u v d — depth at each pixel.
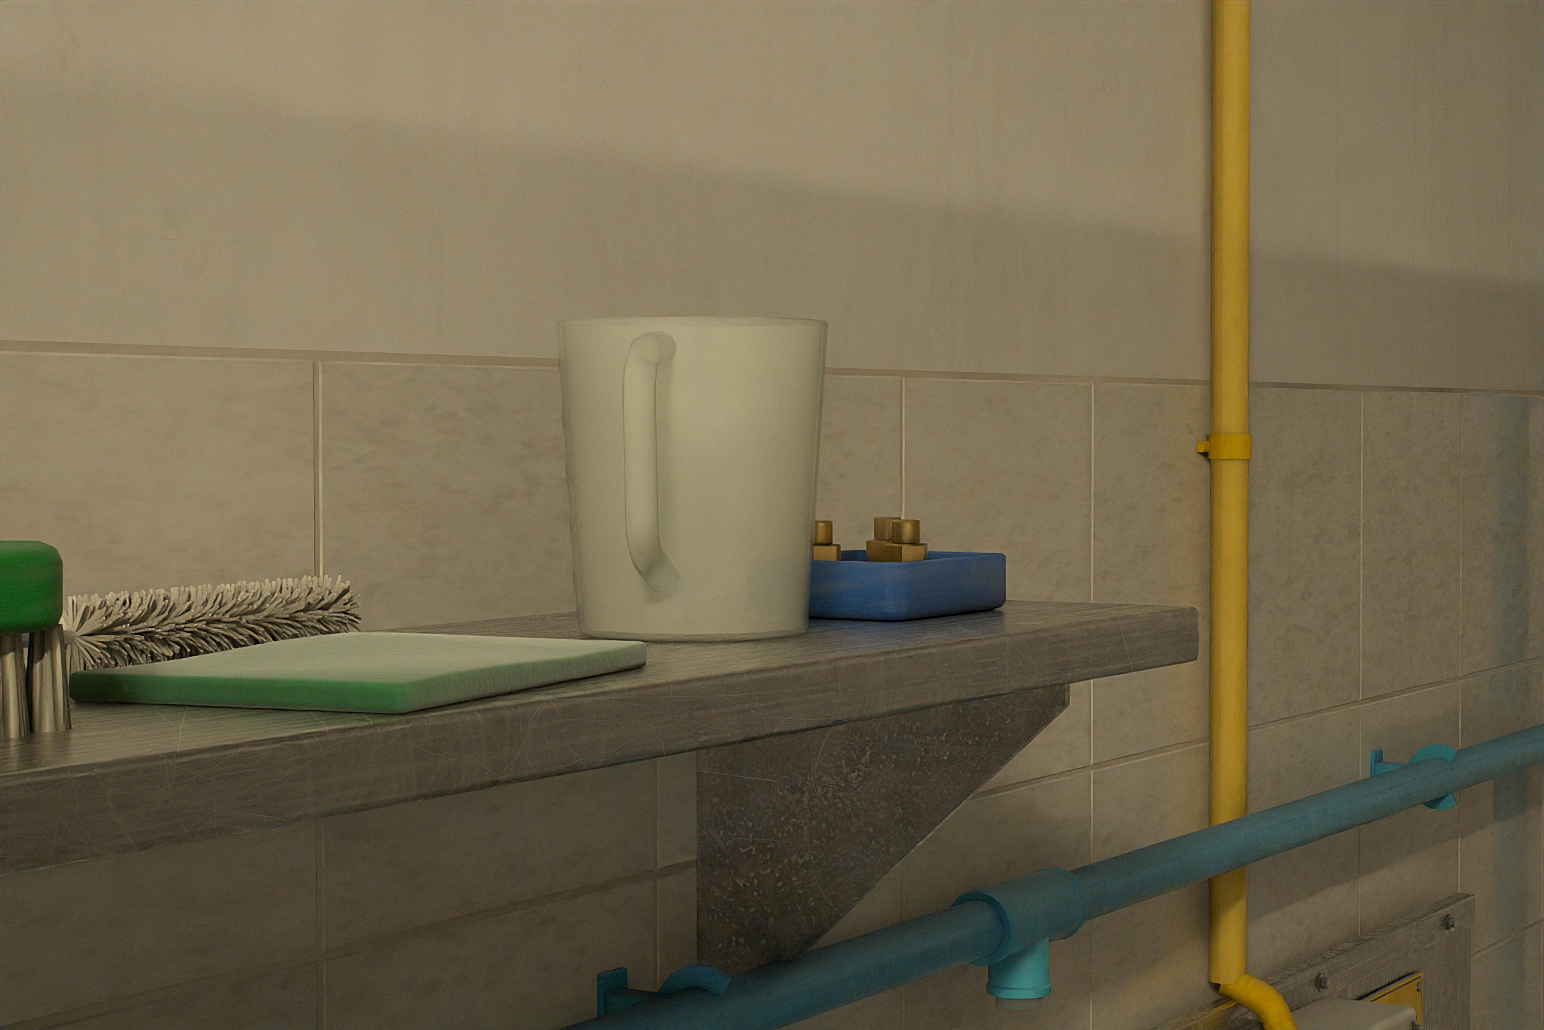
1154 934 1.578
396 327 1.007
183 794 0.631
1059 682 1.014
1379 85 1.873
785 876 1.154
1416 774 1.795
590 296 1.108
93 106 0.879
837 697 0.878
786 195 1.232
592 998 1.114
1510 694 2.136
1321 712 1.797
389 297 1.003
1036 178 1.441
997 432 1.405
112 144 0.886
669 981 1.107
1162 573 1.580
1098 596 1.508
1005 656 0.976
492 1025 1.059
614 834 1.125
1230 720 1.620
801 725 0.860
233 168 0.933
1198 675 1.626
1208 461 1.633
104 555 0.884
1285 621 1.740
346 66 0.981
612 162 1.119
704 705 0.813
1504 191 2.108
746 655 0.884
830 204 1.265
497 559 1.057
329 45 0.973
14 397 0.851
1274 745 1.728
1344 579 1.827
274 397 0.950
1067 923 1.346
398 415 1.006
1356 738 1.851
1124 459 1.534
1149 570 1.565
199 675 0.726
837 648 0.911
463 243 1.039
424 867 1.023
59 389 0.867
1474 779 1.887
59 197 0.868
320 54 0.970
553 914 1.091
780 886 1.156
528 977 1.078
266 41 0.946
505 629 0.998
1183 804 1.610
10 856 0.587
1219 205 1.614
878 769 1.130
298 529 0.961
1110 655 1.049
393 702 0.703
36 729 0.665
